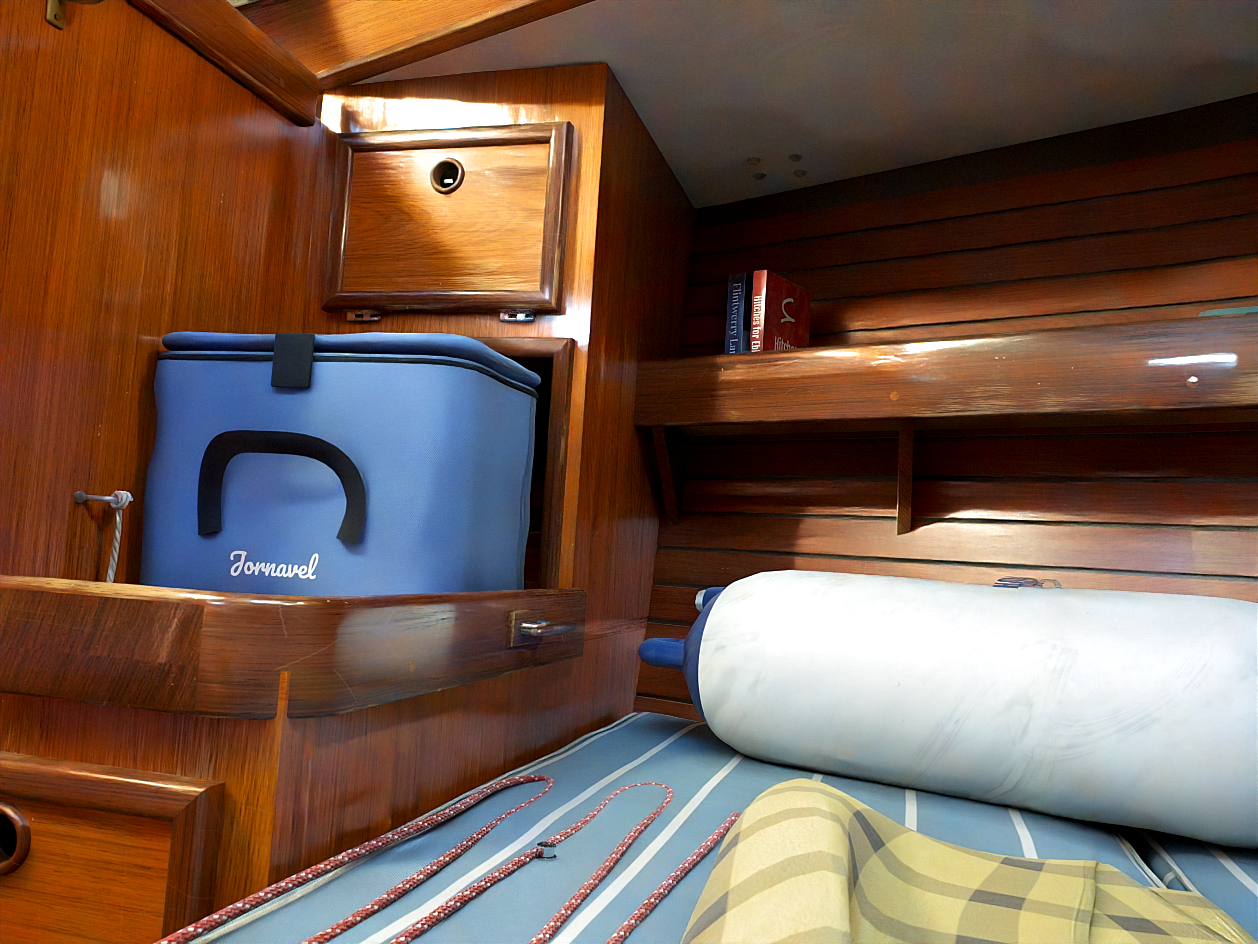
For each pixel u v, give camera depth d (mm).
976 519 1267
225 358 975
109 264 977
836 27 1131
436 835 720
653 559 1514
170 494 982
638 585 1437
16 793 655
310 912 553
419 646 767
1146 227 1273
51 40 903
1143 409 1015
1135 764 787
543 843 672
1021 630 861
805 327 1421
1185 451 1154
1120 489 1178
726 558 1456
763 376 1275
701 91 1291
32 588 670
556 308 1180
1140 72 1212
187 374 986
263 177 1198
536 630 908
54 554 927
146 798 630
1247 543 1083
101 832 644
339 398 943
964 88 1263
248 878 629
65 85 920
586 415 1186
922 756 896
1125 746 790
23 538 895
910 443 1213
